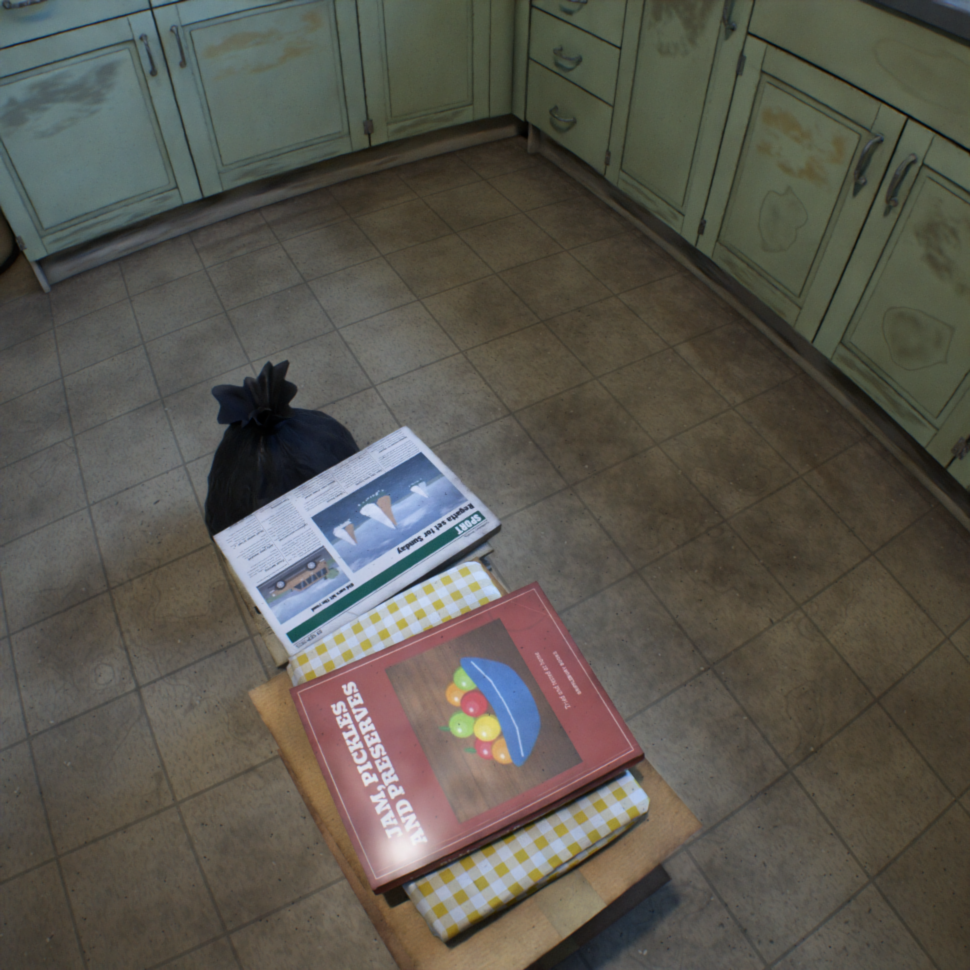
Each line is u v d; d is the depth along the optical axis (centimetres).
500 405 157.3
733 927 94.4
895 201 116.8
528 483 144.5
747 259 160.8
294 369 164.1
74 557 132.7
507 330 172.3
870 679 118.3
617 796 57.2
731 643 123.3
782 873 98.9
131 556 133.1
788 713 115.1
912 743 110.6
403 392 159.6
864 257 129.6
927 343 124.6
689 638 124.0
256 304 178.8
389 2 173.3
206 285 184.3
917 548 135.0
